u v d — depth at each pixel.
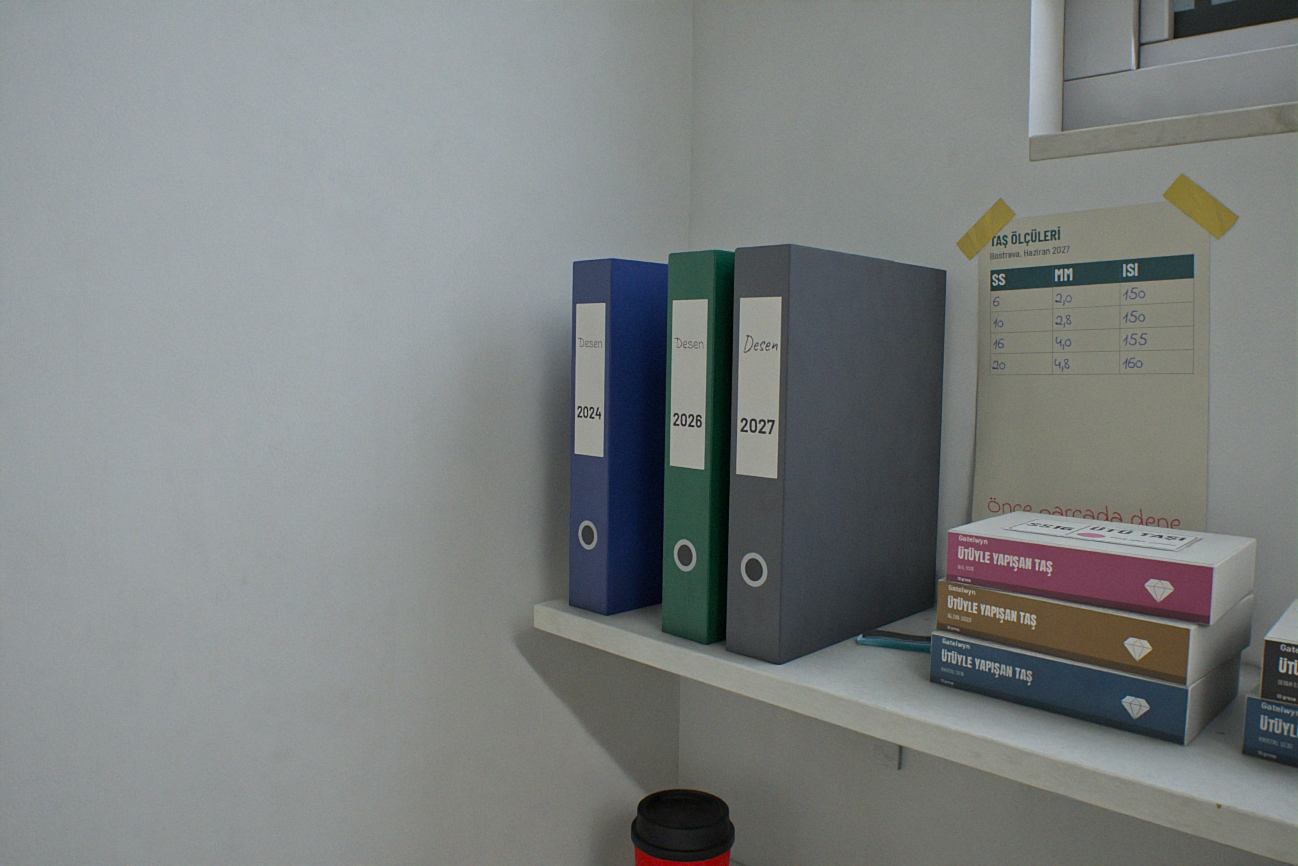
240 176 0.674
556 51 0.863
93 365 0.615
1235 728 0.533
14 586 0.590
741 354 0.653
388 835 0.788
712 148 0.970
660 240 0.968
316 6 0.704
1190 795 0.450
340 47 0.720
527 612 0.877
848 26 0.855
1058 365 0.737
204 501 0.670
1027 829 0.766
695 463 0.686
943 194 0.799
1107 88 0.761
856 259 0.681
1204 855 0.673
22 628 0.594
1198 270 0.665
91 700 0.624
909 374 0.745
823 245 0.883
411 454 0.784
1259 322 0.640
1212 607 0.505
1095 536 0.581
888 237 0.836
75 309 0.606
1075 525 0.619
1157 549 0.544
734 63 0.946
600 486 0.755
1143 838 0.703
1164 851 0.692
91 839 0.628
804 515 0.652
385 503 0.770
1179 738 0.509
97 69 0.605
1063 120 0.786
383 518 0.770
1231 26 0.793
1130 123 0.693
